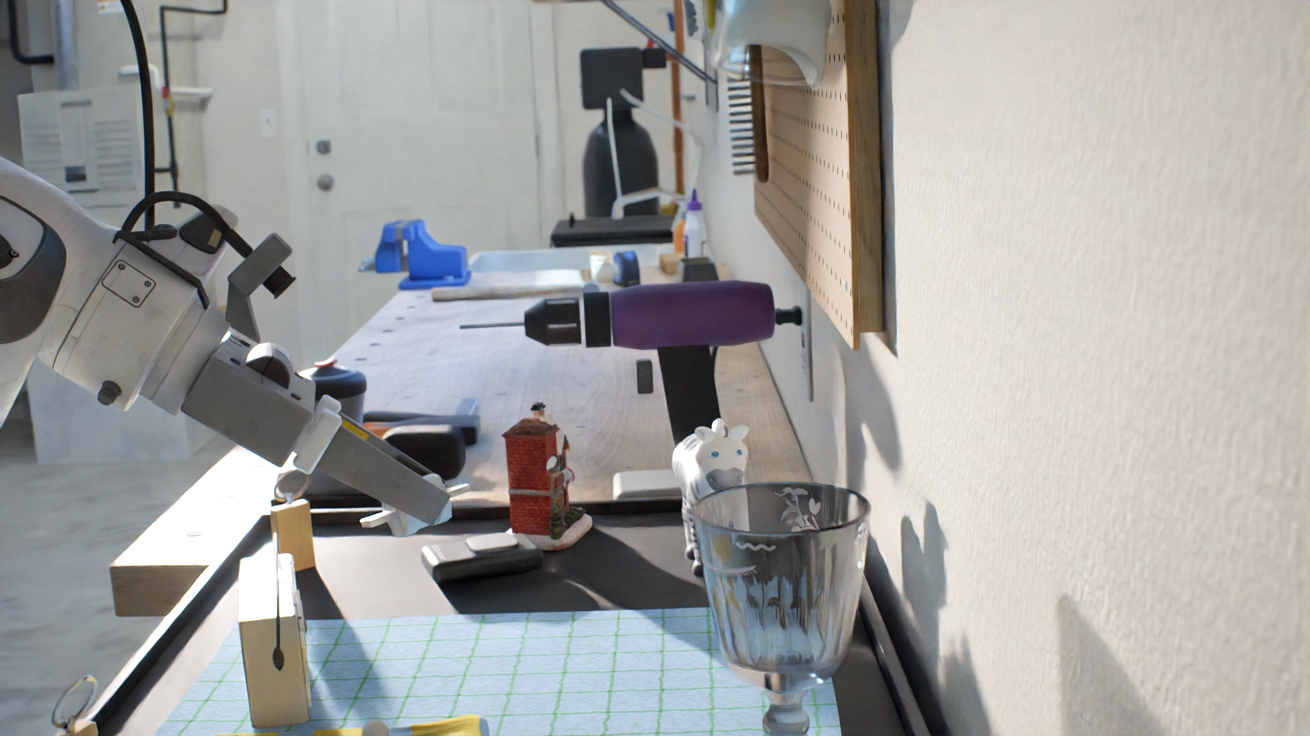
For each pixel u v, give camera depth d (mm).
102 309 760
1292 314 334
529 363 2099
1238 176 364
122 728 803
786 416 1722
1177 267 413
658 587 1002
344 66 5755
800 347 1513
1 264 690
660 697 817
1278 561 347
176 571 1276
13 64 5760
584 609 967
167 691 854
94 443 5229
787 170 1365
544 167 5810
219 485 1528
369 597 1005
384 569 1062
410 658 887
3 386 702
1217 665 389
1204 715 400
